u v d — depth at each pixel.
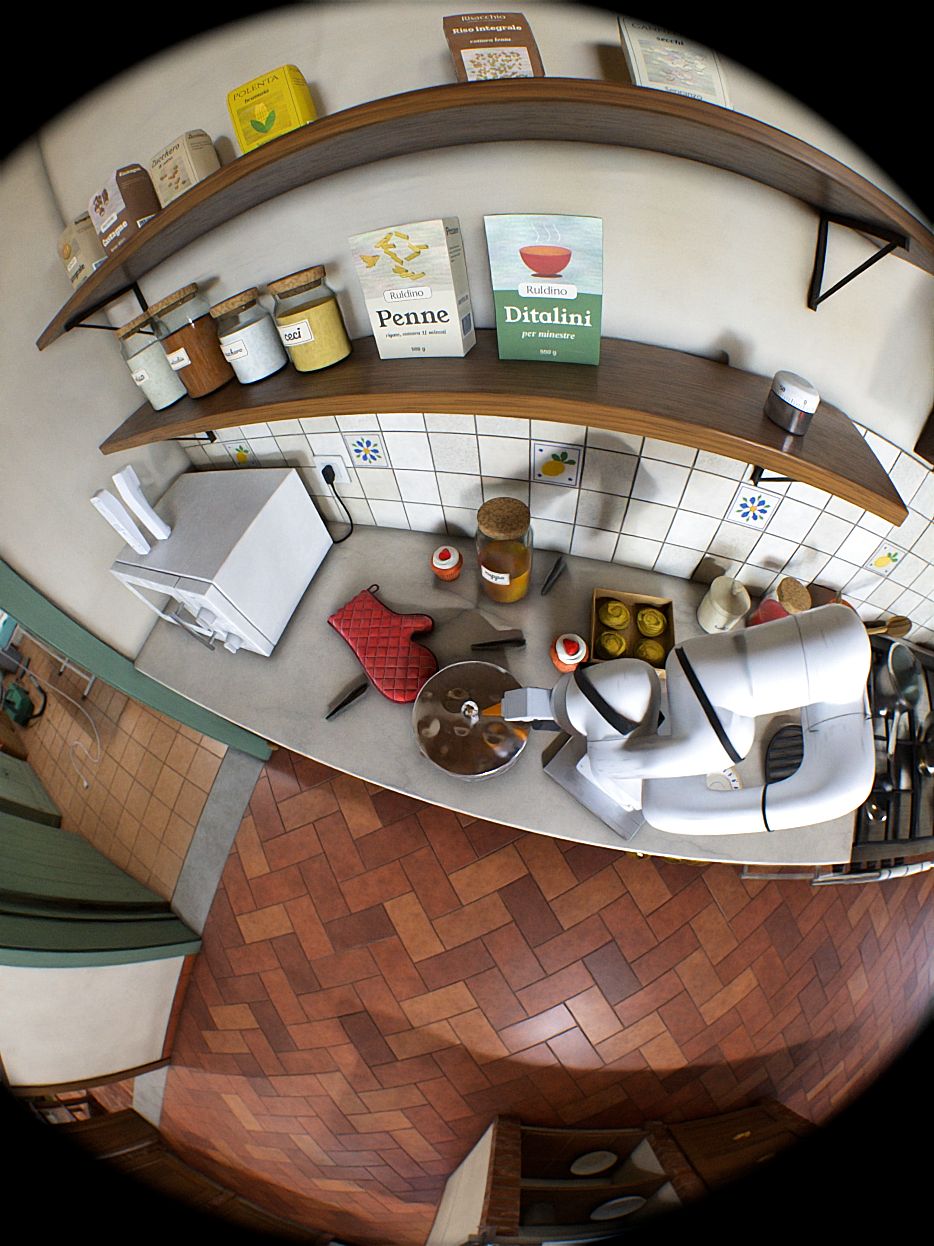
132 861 1.428
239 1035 0.924
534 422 0.616
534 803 0.622
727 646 0.267
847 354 0.241
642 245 0.294
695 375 0.358
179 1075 0.694
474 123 0.146
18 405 0.416
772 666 0.229
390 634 0.814
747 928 0.907
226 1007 1.010
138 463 0.820
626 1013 0.857
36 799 1.493
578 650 0.687
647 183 0.207
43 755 1.854
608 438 0.587
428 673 0.755
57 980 0.437
